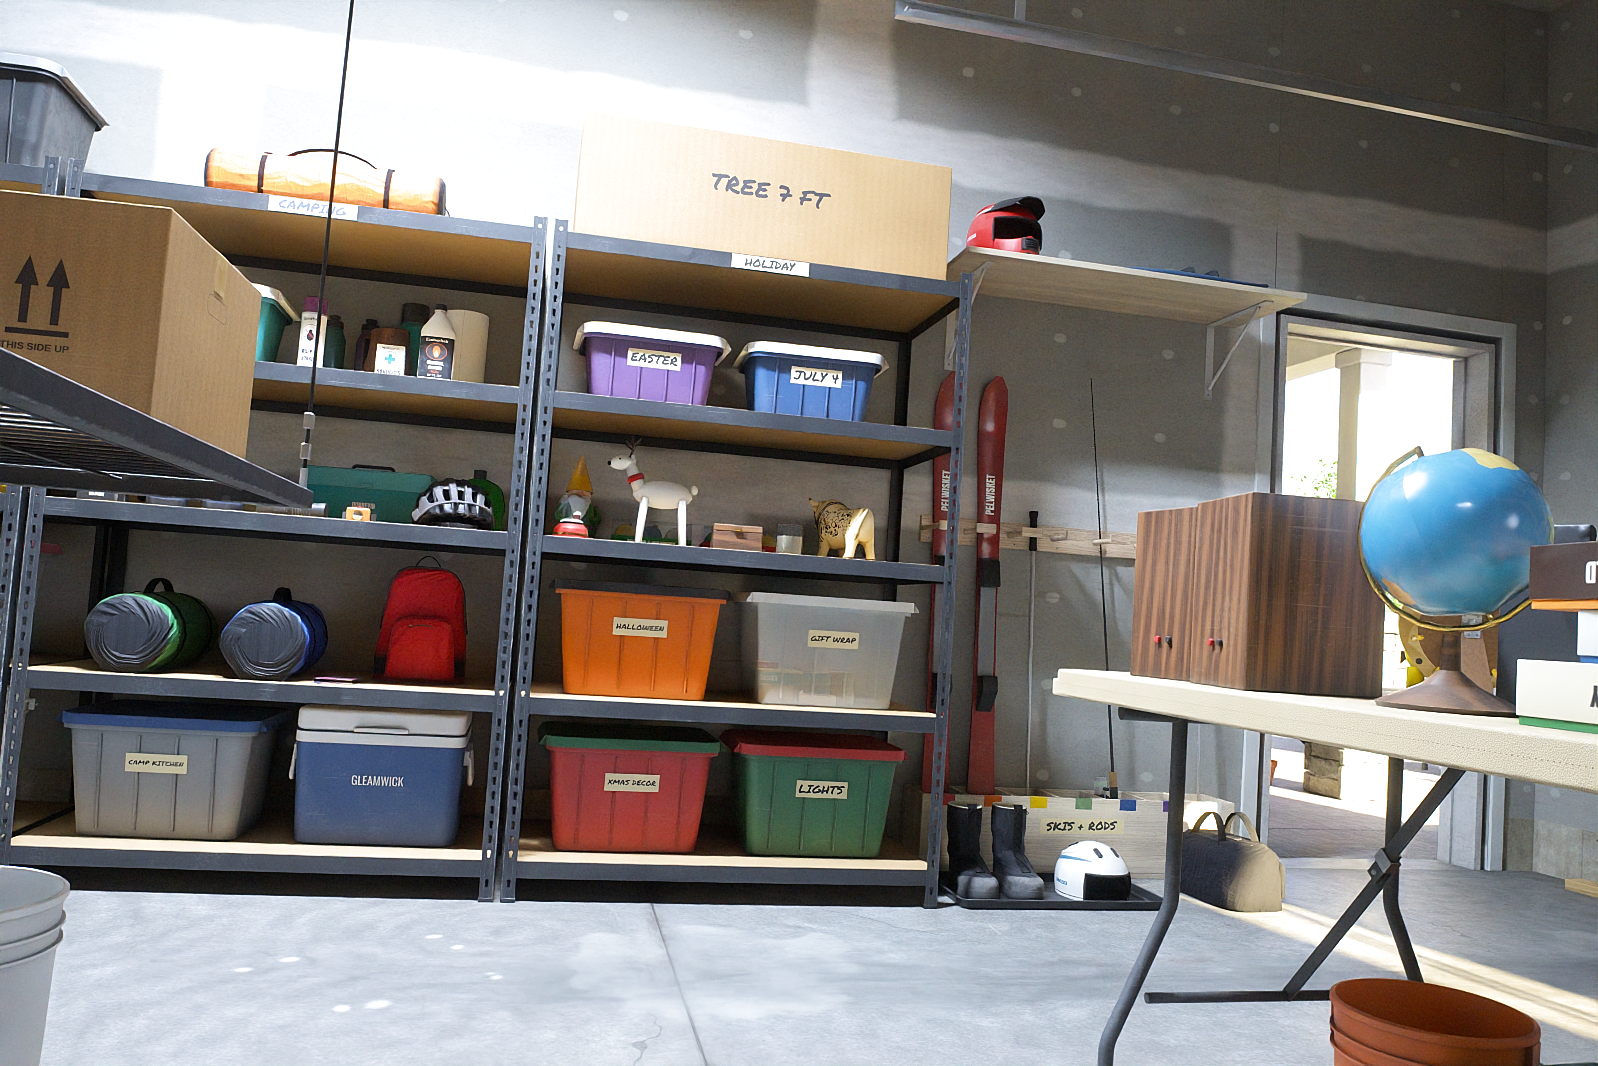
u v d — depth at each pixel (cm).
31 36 340.4
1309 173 430.0
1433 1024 171.2
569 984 237.9
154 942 244.4
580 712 304.9
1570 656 138.2
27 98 294.2
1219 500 158.0
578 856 309.7
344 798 303.1
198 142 349.0
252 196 294.0
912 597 389.2
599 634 318.5
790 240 332.5
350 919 273.0
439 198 314.0
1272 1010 249.7
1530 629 142.6
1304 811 561.8
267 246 337.7
